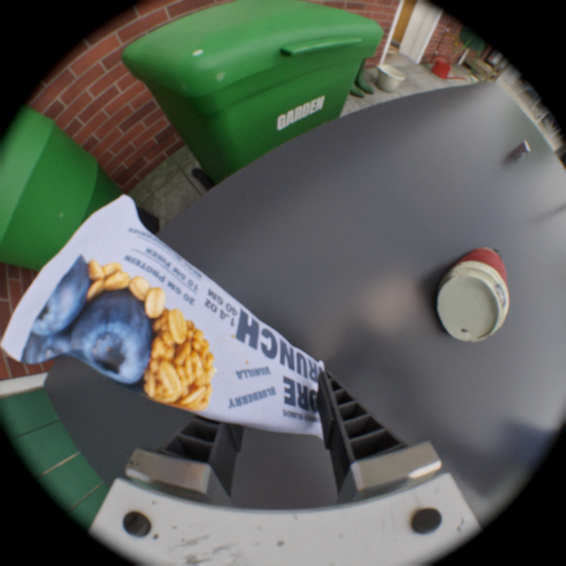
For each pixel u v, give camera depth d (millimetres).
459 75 1341
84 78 307
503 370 199
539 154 264
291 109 377
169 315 53
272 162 240
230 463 63
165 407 206
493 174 241
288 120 410
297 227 229
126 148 814
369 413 67
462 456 183
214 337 65
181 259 65
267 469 195
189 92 199
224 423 67
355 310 217
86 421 199
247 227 230
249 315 86
